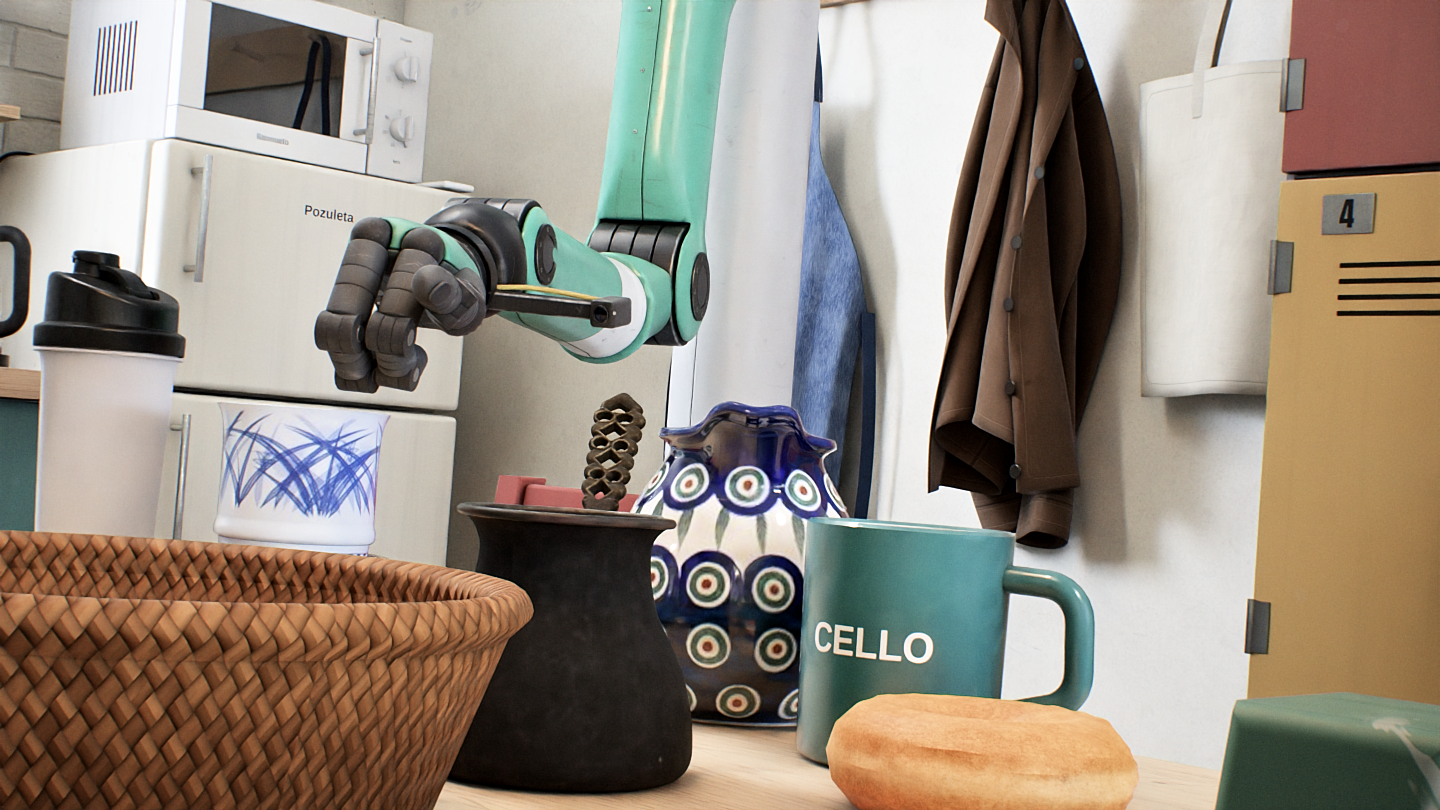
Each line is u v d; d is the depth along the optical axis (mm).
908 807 594
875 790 601
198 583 612
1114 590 2463
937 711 651
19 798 408
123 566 610
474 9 3559
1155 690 2409
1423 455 1817
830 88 2891
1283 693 1902
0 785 406
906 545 705
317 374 2875
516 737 618
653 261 1574
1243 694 2320
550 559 639
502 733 620
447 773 510
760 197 1814
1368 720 199
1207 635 2362
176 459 2716
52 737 405
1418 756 192
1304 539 1898
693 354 1822
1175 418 2418
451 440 3053
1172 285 2357
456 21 3597
